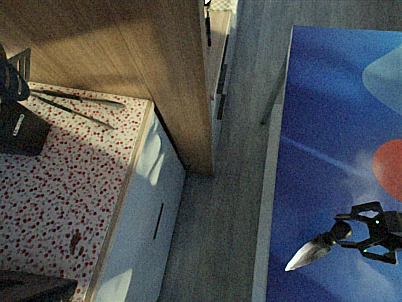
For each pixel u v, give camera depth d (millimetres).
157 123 862
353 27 1991
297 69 917
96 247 600
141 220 854
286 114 853
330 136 818
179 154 1316
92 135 707
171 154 1132
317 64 921
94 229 615
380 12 2028
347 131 822
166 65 576
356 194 749
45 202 644
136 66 601
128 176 663
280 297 662
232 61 1813
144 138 720
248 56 1938
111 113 731
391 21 1992
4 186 662
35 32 560
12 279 508
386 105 851
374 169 775
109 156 683
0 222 631
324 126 832
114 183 655
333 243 598
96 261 590
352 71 904
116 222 623
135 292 928
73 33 536
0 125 568
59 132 713
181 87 652
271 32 2012
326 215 730
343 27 1996
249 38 2000
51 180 664
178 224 1502
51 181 663
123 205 647
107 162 676
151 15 451
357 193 750
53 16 503
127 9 449
